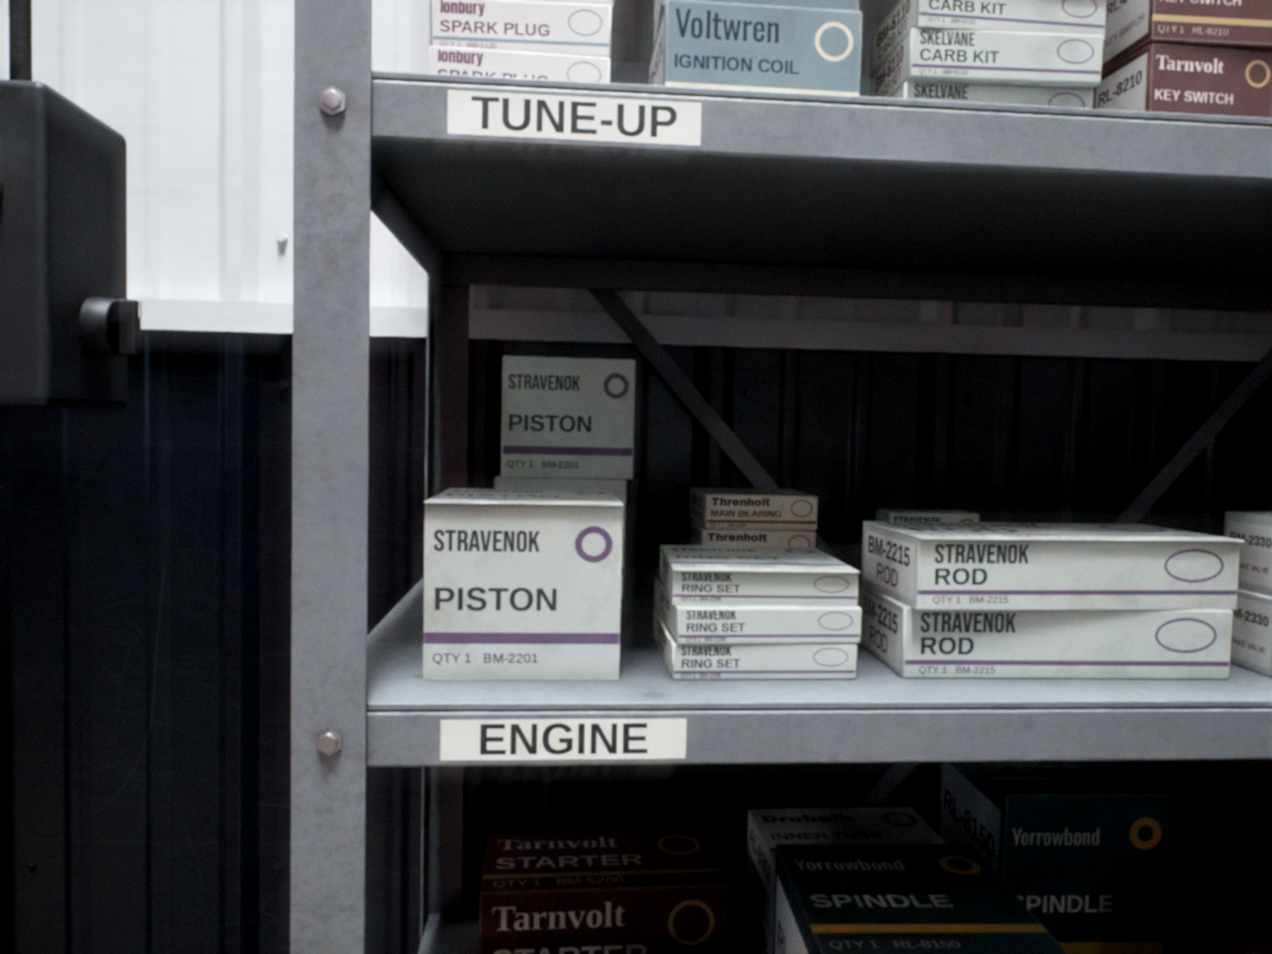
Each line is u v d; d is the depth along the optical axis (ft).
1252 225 2.246
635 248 2.696
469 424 2.911
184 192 2.850
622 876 2.503
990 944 1.789
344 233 1.409
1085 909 2.579
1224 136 1.529
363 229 1.411
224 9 2.785
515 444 2.358
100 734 2.908
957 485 3.101
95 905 2.932
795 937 1.970
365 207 1.409
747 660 1.640
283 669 2.945
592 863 2.574
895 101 1.482
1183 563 1.700
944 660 1.679
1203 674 1.712
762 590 1.651
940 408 3.019
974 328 3.008
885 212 2.195
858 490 3.063
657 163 1.832
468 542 1.595
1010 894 1.987
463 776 2.972
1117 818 2.572
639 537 3.012
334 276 1.410
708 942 2.478
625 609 2.264
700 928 2.473
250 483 2.878
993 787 2.625
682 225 2.380
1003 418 3.094
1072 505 3.127
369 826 2.992
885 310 3.051
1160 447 3.088
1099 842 2.572
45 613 2.876
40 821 2.906
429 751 1.469
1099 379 3.124
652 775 3.062
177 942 2.959
